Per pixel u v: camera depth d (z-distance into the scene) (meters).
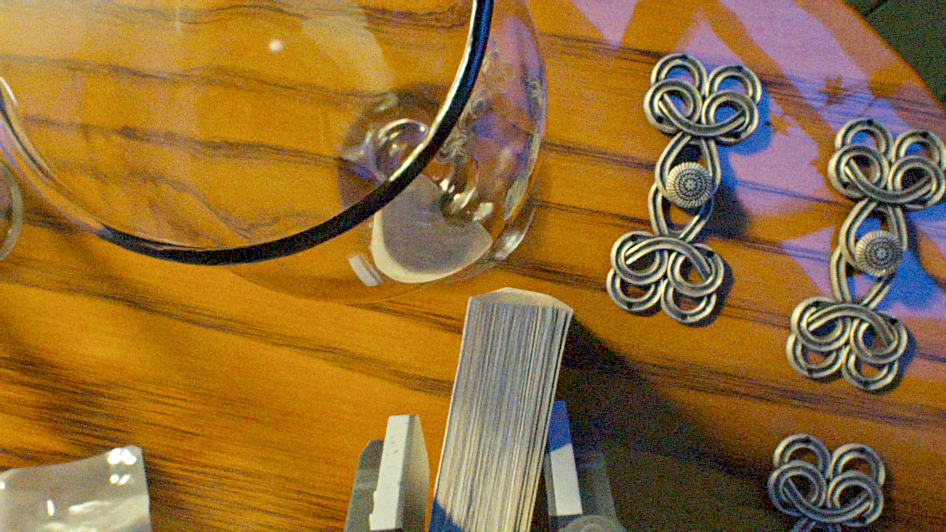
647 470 0.260
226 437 0.271
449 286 0.264
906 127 0.252
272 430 0.269
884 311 0.252
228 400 0.270
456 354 0.264
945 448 0.252
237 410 0.270
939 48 0.536
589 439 0.165
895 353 0.251
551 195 0.261
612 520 0.138
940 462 0.253
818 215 0.255
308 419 0.268
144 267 0.272
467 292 0.264
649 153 0.258
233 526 0.271
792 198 0.255
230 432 0.271
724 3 0.256
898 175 0.249
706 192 0.247
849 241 0.250
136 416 0.273
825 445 0.255
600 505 0.148
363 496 0.157
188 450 0.272
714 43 0.256
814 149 0.254
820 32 0.254
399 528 0.144
